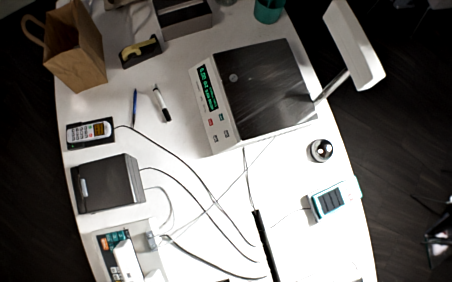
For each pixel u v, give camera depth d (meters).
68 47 0.875
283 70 0.817
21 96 1.789
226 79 0.803
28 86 1.809
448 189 1.752
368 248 0.811
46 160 1.694
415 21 2.119
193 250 0.799
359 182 1.746
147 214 0.817
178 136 0.873
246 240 0.806
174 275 0.778
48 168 1.683
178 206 0.827
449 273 1.585
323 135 0.892
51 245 1.563
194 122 0.885
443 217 1.679
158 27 0.958
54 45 0.742
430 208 1.713
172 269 0.782
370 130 1.831
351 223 0.831
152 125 0.878
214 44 0.949
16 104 1.773
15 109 1.764
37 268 1.509
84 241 0.785
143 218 0.814
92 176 0.703
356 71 0.536
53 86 1.815
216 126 0.822
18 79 1.820
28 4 1.998
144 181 0.839
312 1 2.058
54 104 1.785
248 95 0.795
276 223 0.820
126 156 0.724
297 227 0.824
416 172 1.776
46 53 0.674
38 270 1.506
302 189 0.851
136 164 0.818
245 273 0.788
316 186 0.855
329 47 1.962
